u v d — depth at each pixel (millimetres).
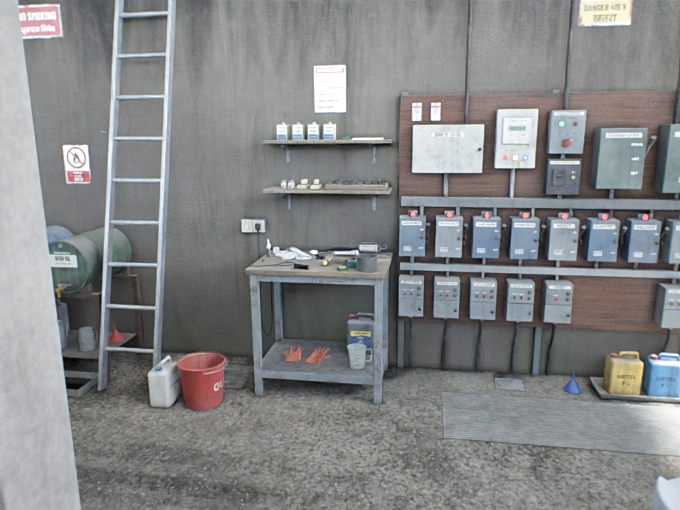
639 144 3265
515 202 3528
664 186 3277
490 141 3529
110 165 3636
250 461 2850
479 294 3624
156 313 3549
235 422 3234
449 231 3567
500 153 3449
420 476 2716
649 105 3339
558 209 3552
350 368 3534
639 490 2598
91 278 3669
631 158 3289
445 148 3481
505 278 3702
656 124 3355
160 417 3297
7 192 596
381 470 2766
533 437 3046
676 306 3442
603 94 3366
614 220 3414
